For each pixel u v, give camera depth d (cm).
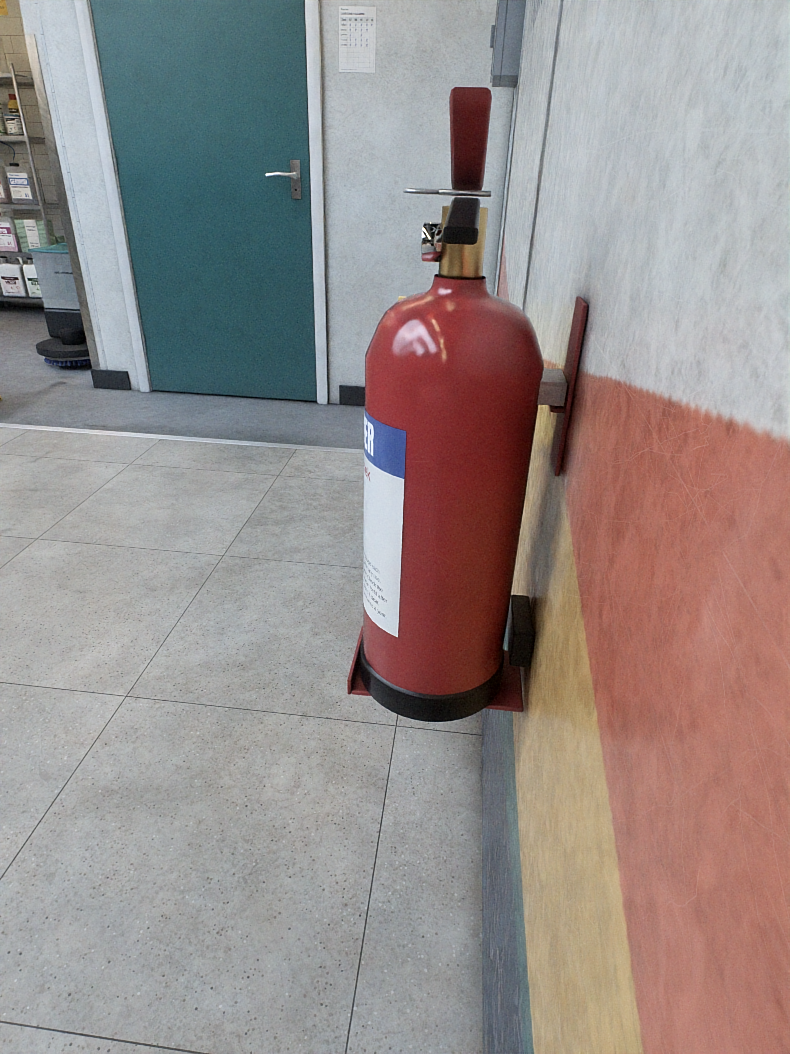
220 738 129.0
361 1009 87.7
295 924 97.4
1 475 235.1
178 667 147.0
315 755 125.9
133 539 197.4
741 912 17.4
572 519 46.5
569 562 46.2
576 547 44.1
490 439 47.7
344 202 277.8
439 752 127.6
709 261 23.8
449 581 53.4
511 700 63.9
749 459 19.2
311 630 160.6
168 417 296.6
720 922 18.6
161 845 108.1
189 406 311.5
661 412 27.9
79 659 148.3
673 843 22.6
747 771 17.7
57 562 184.5
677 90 29.5
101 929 95.8
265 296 300.7
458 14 242.1
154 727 130.9
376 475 52.2
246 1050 83.1
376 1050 83.6
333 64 254.2
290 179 275.5
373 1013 87.3
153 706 136.1
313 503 223.2
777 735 16.3
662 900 23.1
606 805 31.4
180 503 219.9
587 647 38.3
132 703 136.6
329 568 186.4
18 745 125.7
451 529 51.0
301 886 102.6
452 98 35.5
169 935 95.4
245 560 188.8
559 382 49.5
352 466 253.1
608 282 41.0
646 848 25.3
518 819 61.1
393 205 276.2
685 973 20.7
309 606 169.6
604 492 37.3
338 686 143.3
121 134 274.6
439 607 54.8
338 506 221.8
